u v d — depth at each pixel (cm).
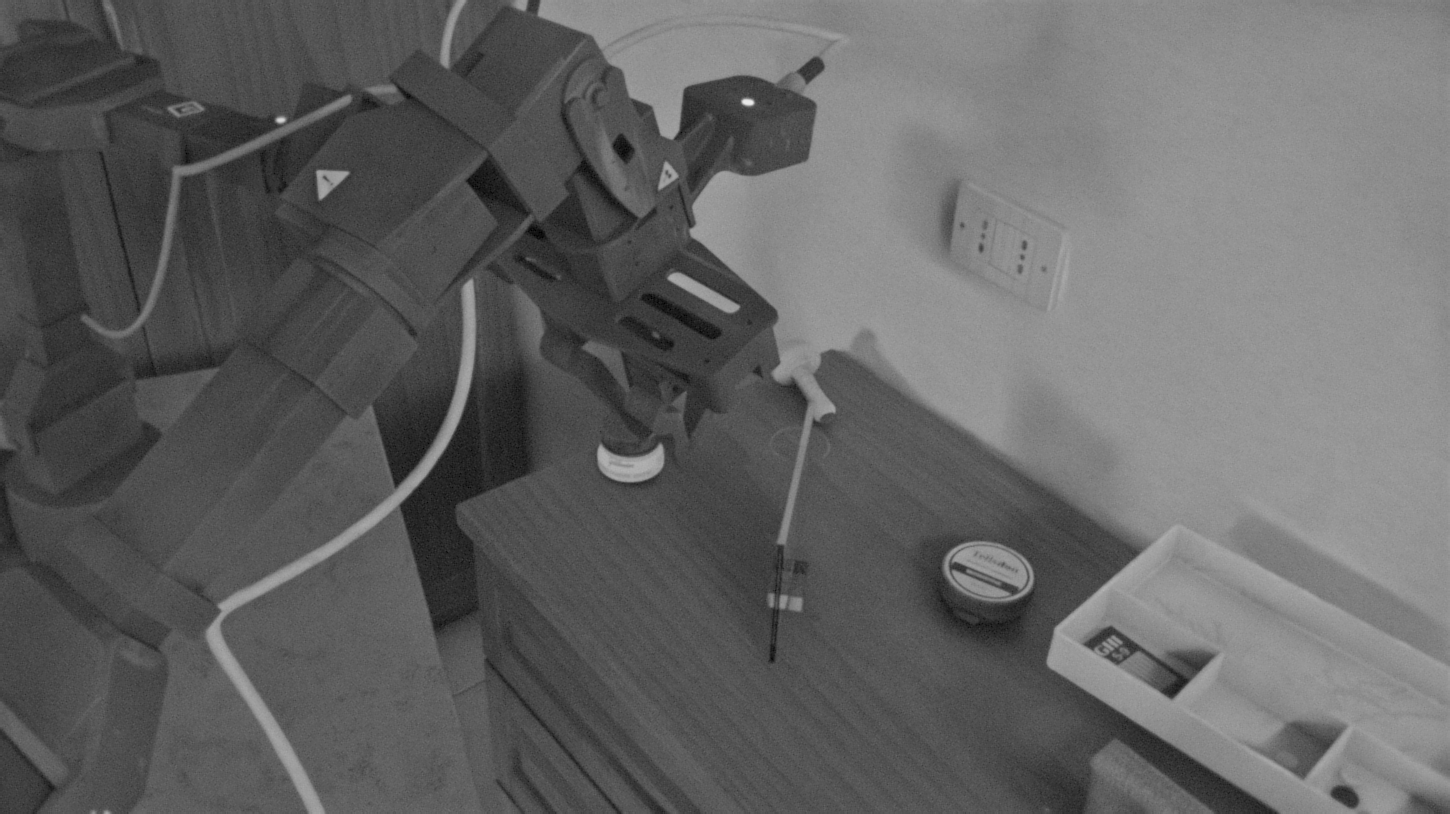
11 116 84.0
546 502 118.8
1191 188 101.5
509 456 208.7
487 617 124.0
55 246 99.1
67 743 40.3
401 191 46.4
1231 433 106.1
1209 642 93.9
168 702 101.5
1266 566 107.8
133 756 41.5
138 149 150.7
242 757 97.6
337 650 106.4
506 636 123.0
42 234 97.6
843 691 102.0
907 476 123.5
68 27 91.1
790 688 102.0
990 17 111.3
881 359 137.2
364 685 103.5
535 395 205.4
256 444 44.2
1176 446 110.9
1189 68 98.3
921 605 109.8
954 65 116.1
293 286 46.8
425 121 47.7
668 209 55.9
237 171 80.0
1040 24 107.5
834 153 132.3
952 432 129.3
